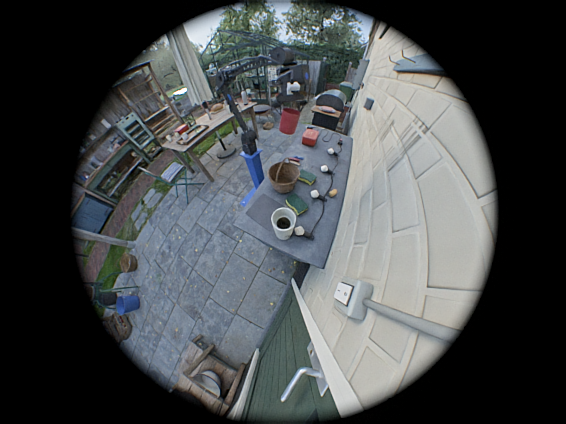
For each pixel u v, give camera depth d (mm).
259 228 519
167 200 1577
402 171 189
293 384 130
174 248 1235
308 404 93
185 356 564
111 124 978
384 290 135
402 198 173
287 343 431
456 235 61
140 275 1008
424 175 128
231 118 1438
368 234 259
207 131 1174
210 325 875
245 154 832
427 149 122
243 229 516
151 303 870
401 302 96
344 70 3492
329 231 513
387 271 150
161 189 1679
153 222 1391
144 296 890
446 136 81
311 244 488
